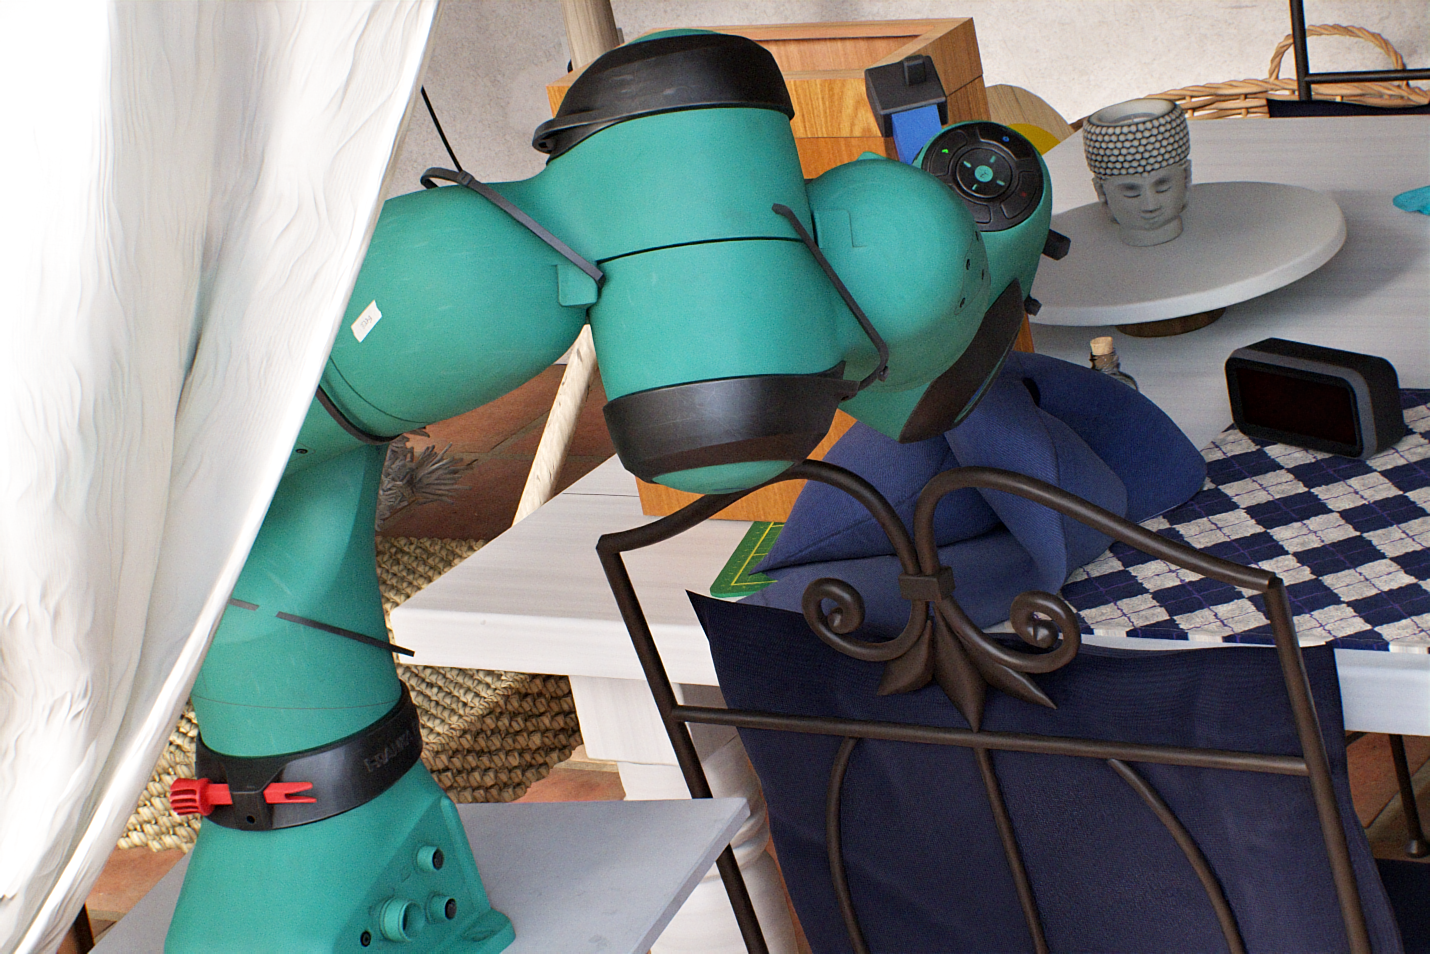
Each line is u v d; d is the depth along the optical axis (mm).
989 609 2600
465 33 5653
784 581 2689
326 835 2143
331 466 2129
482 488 5370
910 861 2527
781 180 1900
